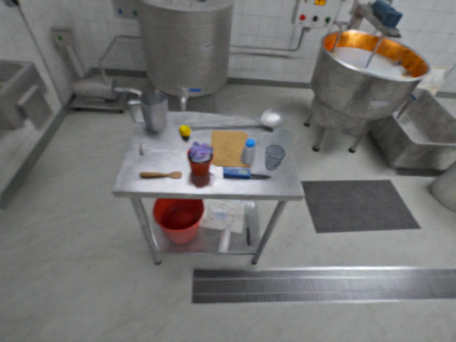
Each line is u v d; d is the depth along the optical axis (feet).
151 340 4.339
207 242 4.943
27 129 6.319
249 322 4.663
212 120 3.797
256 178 3.296
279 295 5.055
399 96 5.844
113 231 5.577
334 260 5.629
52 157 6.796
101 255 5.207
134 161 3.286
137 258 5.238
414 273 5.611
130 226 5.695
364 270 5.554
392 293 5.319
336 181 7.209
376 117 6.304
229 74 9.940
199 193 3.054
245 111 9.056
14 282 4.724
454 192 6.613
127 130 7.791
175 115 4.005
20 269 4.882
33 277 4.811
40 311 4.461
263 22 8.515
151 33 6.137
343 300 5.109
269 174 3.364
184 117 3.993
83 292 4.725
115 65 9.484
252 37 8.881
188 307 4.729
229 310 4.763
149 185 3.056
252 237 5.108
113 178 6.532
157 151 3.393
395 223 6.435
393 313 5.010
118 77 9.727
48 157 6.783
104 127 7.780
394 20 5.562
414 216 6.662
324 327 4.728
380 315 4.962
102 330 4.366
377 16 6.160
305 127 8.773
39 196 5.975
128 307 4.634
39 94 4.909
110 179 6.501
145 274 5.044
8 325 4.285
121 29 8.519
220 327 4.566
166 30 5.910
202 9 5.719
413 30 8.899
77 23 8.327
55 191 6.108
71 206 5.883
